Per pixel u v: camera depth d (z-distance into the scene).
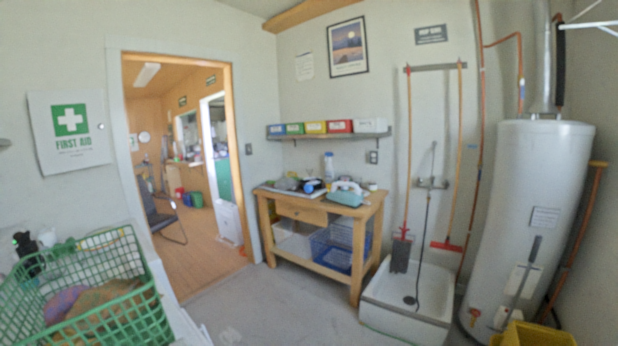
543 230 0.655
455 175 1.302
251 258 2.092
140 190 2.261
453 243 1.381
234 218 2.356
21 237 0.449
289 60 1.972
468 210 1.279
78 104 0.769
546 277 0.675
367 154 1.701
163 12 1.118
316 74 1.824
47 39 0.654
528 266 0.601
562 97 0.657
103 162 0.908
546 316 0.682
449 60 1.155
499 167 0.855
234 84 1.697
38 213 0.712
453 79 1.173
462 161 1.254
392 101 1.476
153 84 3.466
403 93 1.411
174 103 4.120
